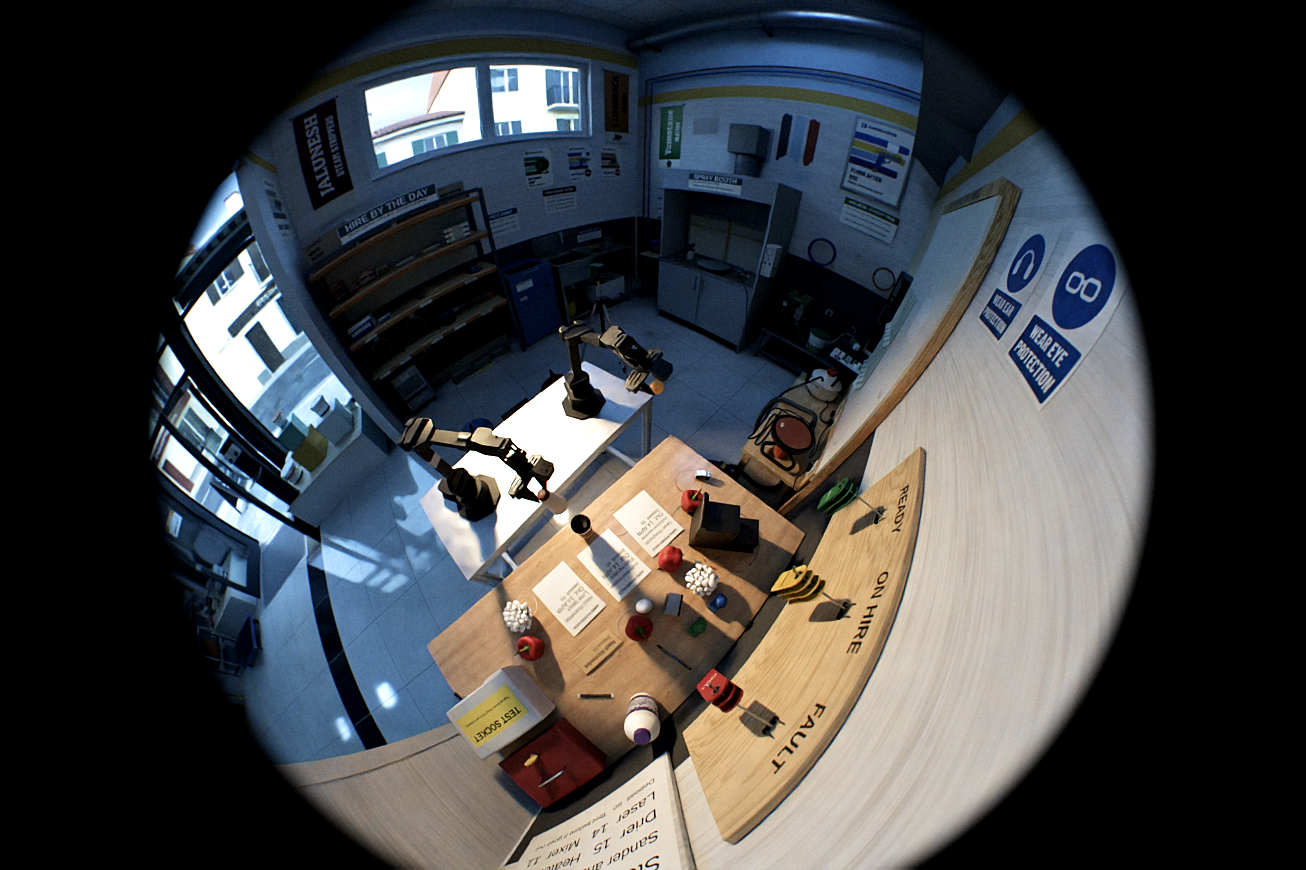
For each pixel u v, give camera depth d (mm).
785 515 1509
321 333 948
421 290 1915
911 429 515
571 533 882
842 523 592
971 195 245
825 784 91
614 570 810
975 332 313
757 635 595
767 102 1218
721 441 2253
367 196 899
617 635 687
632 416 1220
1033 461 109
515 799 276
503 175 1755
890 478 469
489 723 387
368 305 1553
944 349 467
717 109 1542
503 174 1746
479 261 2272
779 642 432
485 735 360
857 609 296
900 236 1425
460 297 2367
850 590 353
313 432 1333
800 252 2299
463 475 838
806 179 1675
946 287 437
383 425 1759
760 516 934
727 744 251
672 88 1512
